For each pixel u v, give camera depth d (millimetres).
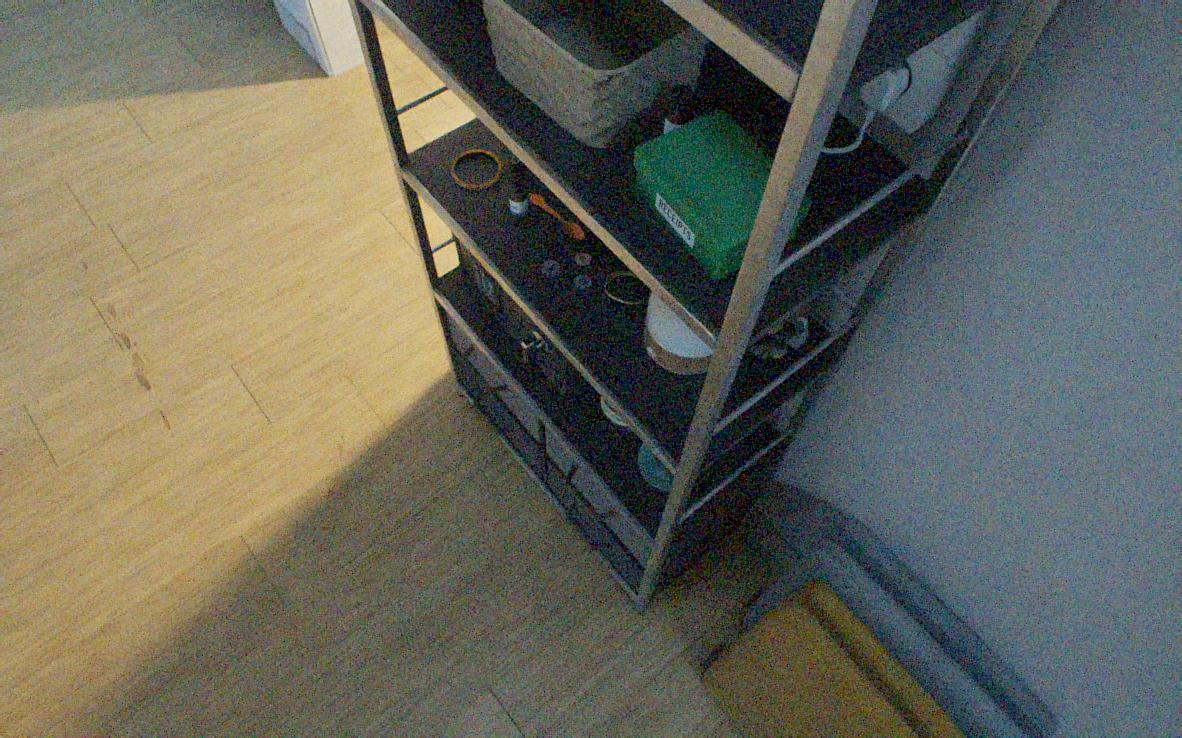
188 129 2161
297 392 1800
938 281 865
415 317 1906
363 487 1699
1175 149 597
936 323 903
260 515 1662
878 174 782
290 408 1780
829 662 1157
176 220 2015
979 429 947
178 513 1657
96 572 1593
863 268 949
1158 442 756
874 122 811
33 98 2193
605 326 1041
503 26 752
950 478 1046
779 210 512
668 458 955
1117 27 582
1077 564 944
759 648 1281
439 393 1812
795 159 473
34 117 2160
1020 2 627
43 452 1709
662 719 1505
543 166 768
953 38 647
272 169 2106
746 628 1552
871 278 948
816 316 1079
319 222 2029
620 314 1050
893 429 1085
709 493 1172
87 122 2159
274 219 2028
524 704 1508
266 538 1639
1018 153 702
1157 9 555
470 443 1757
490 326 1398
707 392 753
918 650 1171
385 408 1789
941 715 1152
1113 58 596
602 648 1562
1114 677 1008
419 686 1516
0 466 1690
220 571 1604
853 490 1264
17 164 2081
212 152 2126
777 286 713
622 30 859
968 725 1154
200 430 1747
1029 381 842
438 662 1538
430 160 1164
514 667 1539
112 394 1780
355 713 1489
